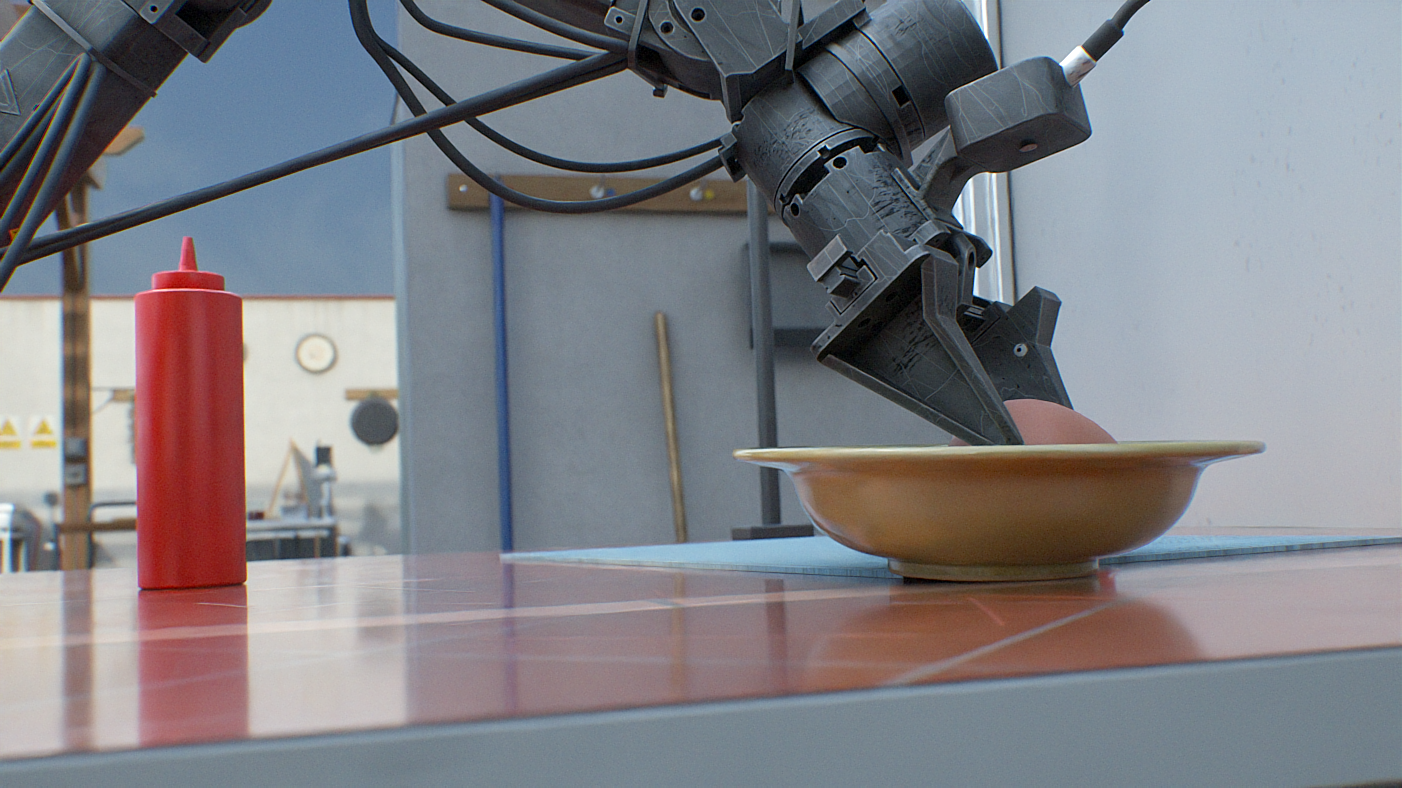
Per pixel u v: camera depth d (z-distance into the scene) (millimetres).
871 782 240
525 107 2790
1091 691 253
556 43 2818
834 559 687
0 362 10108
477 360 2723
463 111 605
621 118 2841
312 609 510
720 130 2895
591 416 2774
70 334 6117
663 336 2792
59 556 4951
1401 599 369
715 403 2843
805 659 286
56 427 10171
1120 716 254
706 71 618
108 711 249
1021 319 607
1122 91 1160
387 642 363
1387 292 872
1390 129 867
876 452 462
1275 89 976
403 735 220
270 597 603
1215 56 1043
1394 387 868
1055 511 472
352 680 281
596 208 667
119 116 659
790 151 597
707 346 2849
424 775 220
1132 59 1141
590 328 2788
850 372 536
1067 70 554
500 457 2651
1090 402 1220
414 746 220
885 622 363
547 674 278
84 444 6095
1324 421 933
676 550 923
